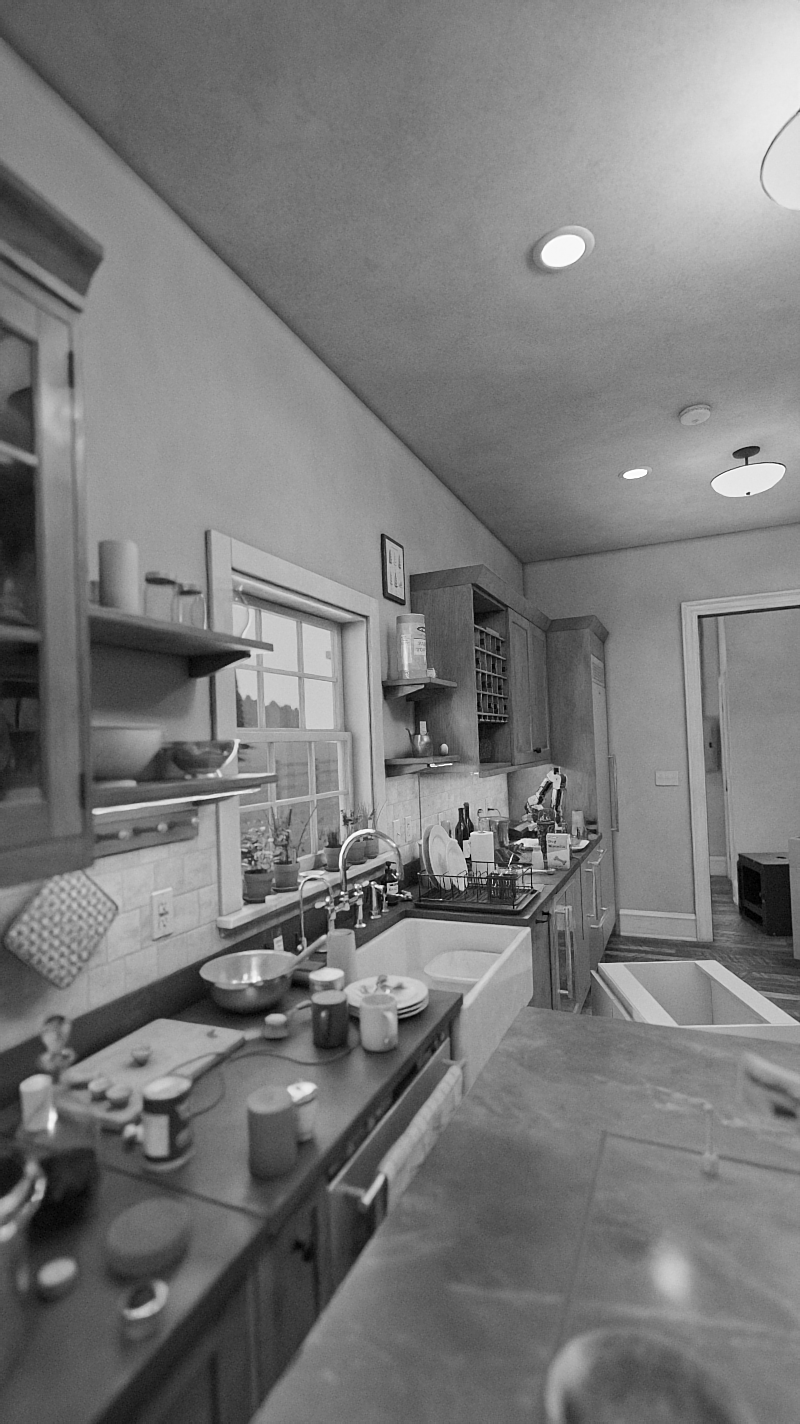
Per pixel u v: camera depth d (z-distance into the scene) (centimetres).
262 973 174.6
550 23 133.1
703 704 715.7
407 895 266.9
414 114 151.3
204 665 171.2
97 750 121.3
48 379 99.9
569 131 157.1
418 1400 74.1
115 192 157.5
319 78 142.4
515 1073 145.7
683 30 135.4
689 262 202.4
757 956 449.1
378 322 225.5
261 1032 149.2
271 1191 95.6
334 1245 110.2
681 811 493.3
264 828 201.2
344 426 261.5
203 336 184.9
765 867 494.0
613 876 506.1
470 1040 168.4
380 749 274.2
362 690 270.4
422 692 303.3
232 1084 126.5
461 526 396.1
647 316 227.8
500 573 476.5
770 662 576.2
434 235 187.7
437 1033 150.4
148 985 154.1
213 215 177.8
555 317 226.4
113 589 127.3
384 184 170.0
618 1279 89.6
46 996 130.7
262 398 210.1
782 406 295.0
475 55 138.8
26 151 135.9
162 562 166.4
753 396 285.2
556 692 449.4
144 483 162.0
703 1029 235.6
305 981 175.1
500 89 146.3
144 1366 69.6
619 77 144.6
